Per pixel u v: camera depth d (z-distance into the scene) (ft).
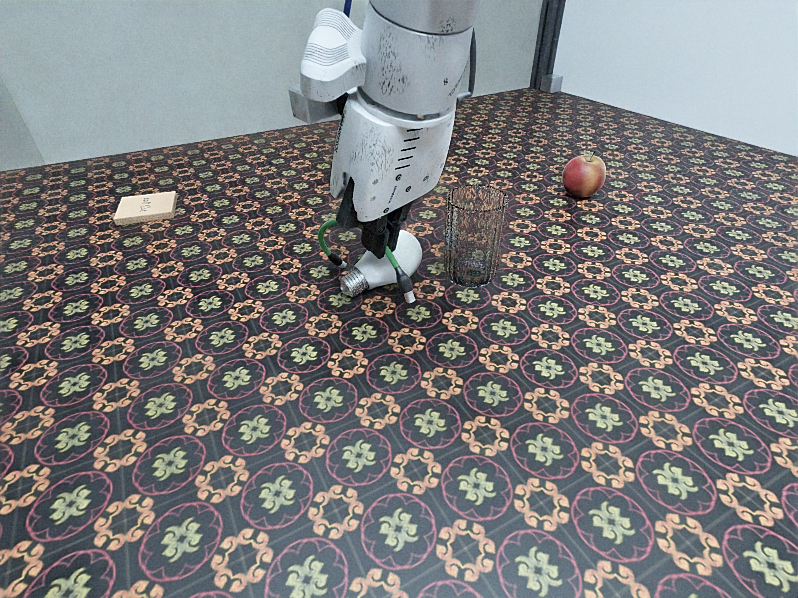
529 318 1.594
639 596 0.918
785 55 2.631
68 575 0.965
